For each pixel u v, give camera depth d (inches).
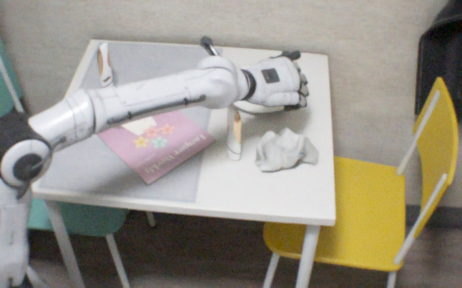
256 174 53.07
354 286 78.25
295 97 50.09
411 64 66.77
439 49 63.22
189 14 65.08
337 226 63.14
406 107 71.13
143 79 62.49
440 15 58.53
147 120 57.43
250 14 64.42
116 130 56.26
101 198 50.55
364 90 70.02
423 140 62.62
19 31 68.30
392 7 61.98
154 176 52.14
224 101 45.37
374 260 59.90
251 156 54.68
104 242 82.65
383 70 67.77
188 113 58.70
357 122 73.51
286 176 52.97
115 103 39.47
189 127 56.84
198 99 43.11
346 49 66.33
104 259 80.51
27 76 73.05
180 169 53.20
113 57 65.37
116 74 63.10
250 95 47.66
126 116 39.78
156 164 53.21
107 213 63.67
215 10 64.45
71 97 38.40
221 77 43.67
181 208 50.29
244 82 46.53
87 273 78.67
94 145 55.18
